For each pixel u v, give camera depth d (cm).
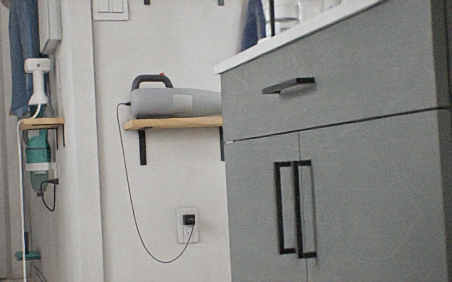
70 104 269.2
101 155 263.5
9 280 513.1
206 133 274.3
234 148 170.1
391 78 105.5
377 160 110.0
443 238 95.3
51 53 335.4
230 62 167.0
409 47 100.8
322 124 126.8
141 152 267.0
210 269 272.4
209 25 276.6
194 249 271.1
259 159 155.5
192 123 257.5
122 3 267.5
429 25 96.2
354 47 115.2
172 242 269.0
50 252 390.5
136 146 267.1
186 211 270.4
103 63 265.2
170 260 268.5
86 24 262.8
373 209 111.7
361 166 114.7
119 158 265.2
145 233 266.5
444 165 95.4
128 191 265.5
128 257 264.5
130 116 267.0
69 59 266.7
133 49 268.4
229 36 278.5
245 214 164.9
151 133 268.8
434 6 96.1
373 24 109.5
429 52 96.5
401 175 104.0
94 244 260.0
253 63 156.5
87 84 261.9
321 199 128.4
